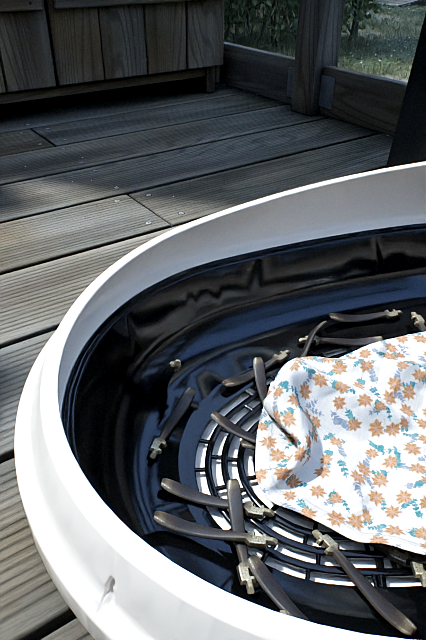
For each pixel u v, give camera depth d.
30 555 0.379
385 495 0.382
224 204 0.874
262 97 1.447
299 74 1.277
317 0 1.170
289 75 1.333
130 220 0.822
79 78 1.262
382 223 0.570
